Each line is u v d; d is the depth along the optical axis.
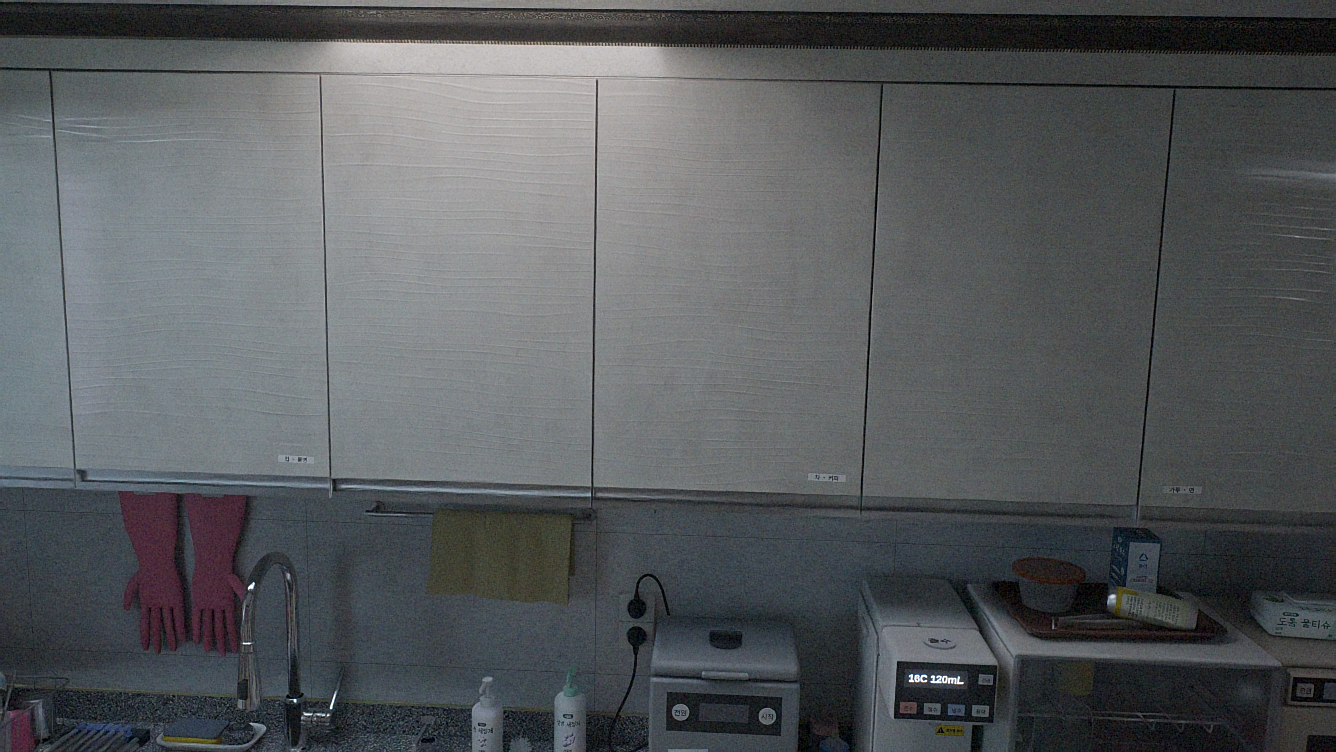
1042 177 1.617
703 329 1.680
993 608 1.824
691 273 1.668
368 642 2.120
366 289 1.701
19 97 1.686
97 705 2.166
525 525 2.001
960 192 1.627
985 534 2.018
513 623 2.097
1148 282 1.631
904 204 1.634
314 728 2.055
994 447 1.682
